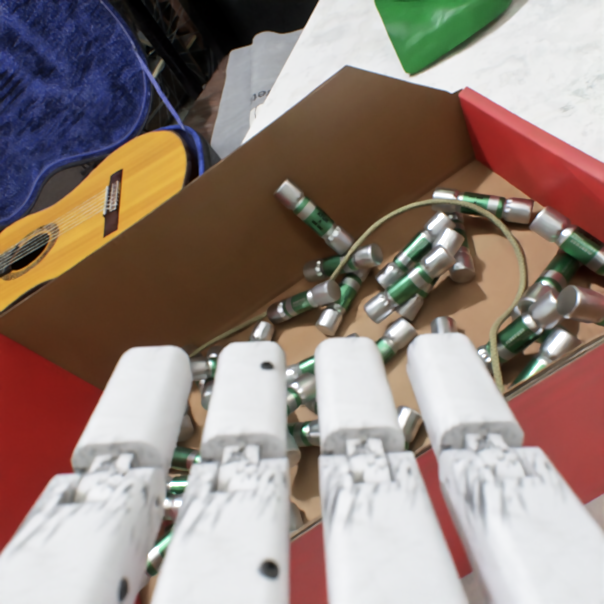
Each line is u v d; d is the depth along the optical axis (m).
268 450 0.088
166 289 0.322
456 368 0.100
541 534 0.065
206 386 0.298
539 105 0.346
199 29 1.733
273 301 0.356
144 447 0.086
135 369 0.102
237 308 0.351
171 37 2.402
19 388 0.288
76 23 0.971
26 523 0.070
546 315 0.222
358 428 0.086
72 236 0.903
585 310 0.206
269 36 1.159
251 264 0.332
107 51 1.006
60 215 0.975
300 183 0.308
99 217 0.898
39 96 1.018
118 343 0.335
